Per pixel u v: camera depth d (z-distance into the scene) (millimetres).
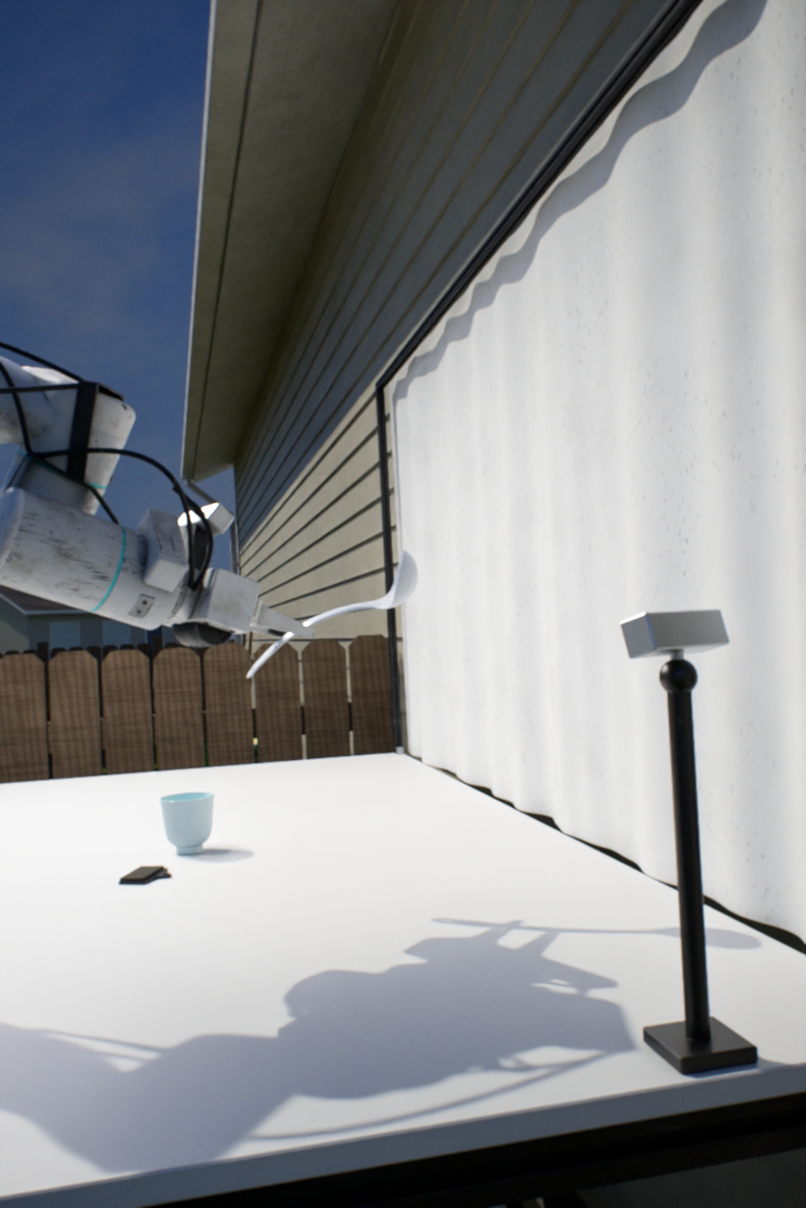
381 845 1466
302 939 1034
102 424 1053
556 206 1423
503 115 1955
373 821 1654
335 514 4078
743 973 872
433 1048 750
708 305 1051
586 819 1423
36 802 2040
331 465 4108
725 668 1048
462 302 1929
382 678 3050
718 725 1071
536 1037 760
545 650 1593
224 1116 660
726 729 1051
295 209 3855
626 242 1214
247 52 2687
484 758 1948
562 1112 653
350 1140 622
